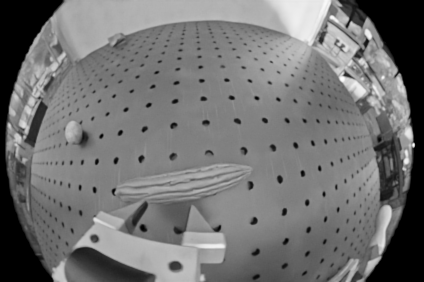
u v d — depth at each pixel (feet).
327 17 0.956
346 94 0.962
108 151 0.569
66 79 0.979
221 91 0.730
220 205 0.505
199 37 1.053
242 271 0.382
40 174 0.412
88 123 0.634
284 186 0.536
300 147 0.615
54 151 0.531
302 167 0.572
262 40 1.135
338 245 0.354
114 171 0.532
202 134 0.620
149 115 0.655
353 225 0.386
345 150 0.625
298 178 0.550
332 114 0.749
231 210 0.498
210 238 0.199
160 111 0.665
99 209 0.449
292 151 0.604
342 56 1.564
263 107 0.700
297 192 0.524
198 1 1.036
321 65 1.140
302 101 0.755
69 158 0.529
